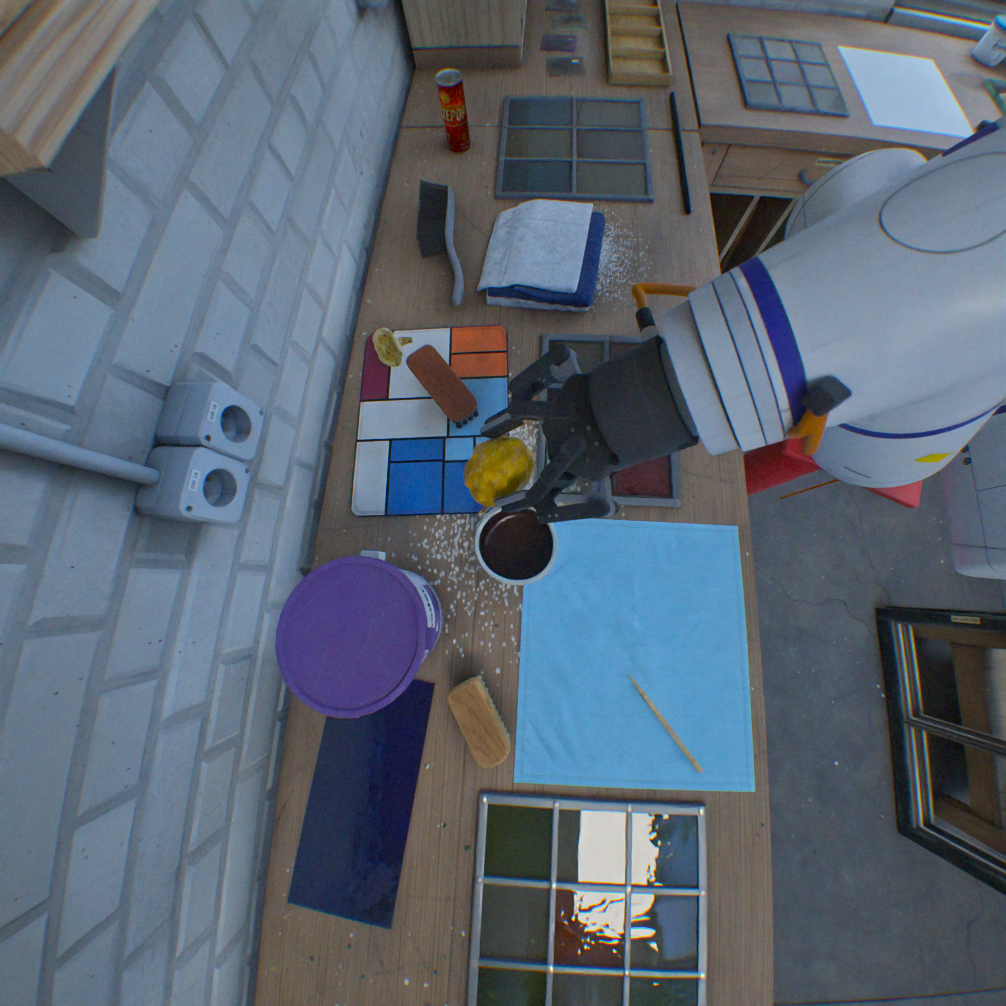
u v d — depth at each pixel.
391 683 0.365
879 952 1.060
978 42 0.853
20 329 0.215
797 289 0.139
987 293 0.109
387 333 0.570
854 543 1.375
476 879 0.431
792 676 1.273
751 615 0.502
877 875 1.115
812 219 0.257
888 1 0.833
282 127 0.434
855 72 0.806
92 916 0.257
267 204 0.425
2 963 0.198
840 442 0.225
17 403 0.218
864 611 1.316
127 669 0.296
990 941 1.046
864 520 1.395
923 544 1.366
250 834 0.442
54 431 0.239
